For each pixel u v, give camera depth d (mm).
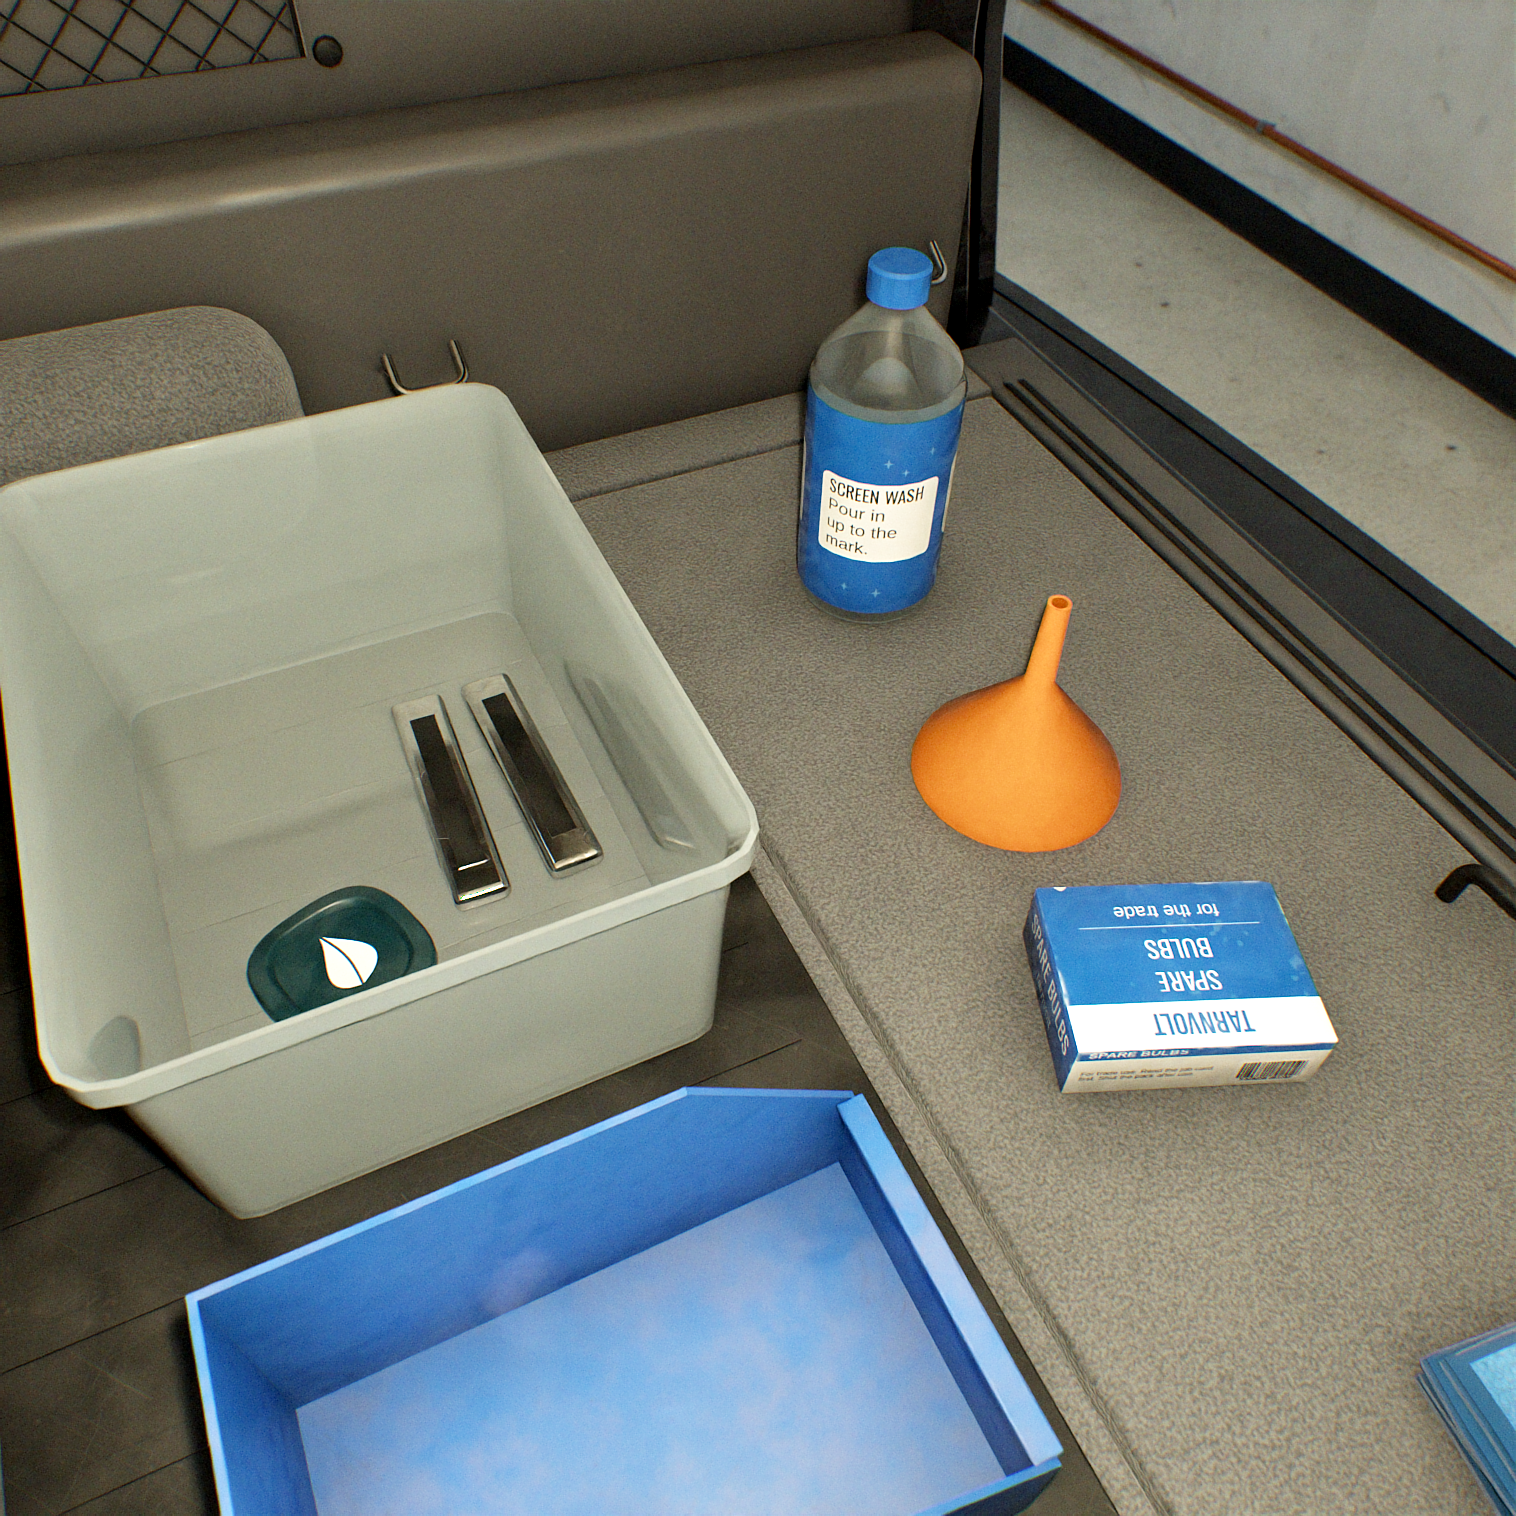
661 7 809
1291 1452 486
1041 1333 512
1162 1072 573
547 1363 492
